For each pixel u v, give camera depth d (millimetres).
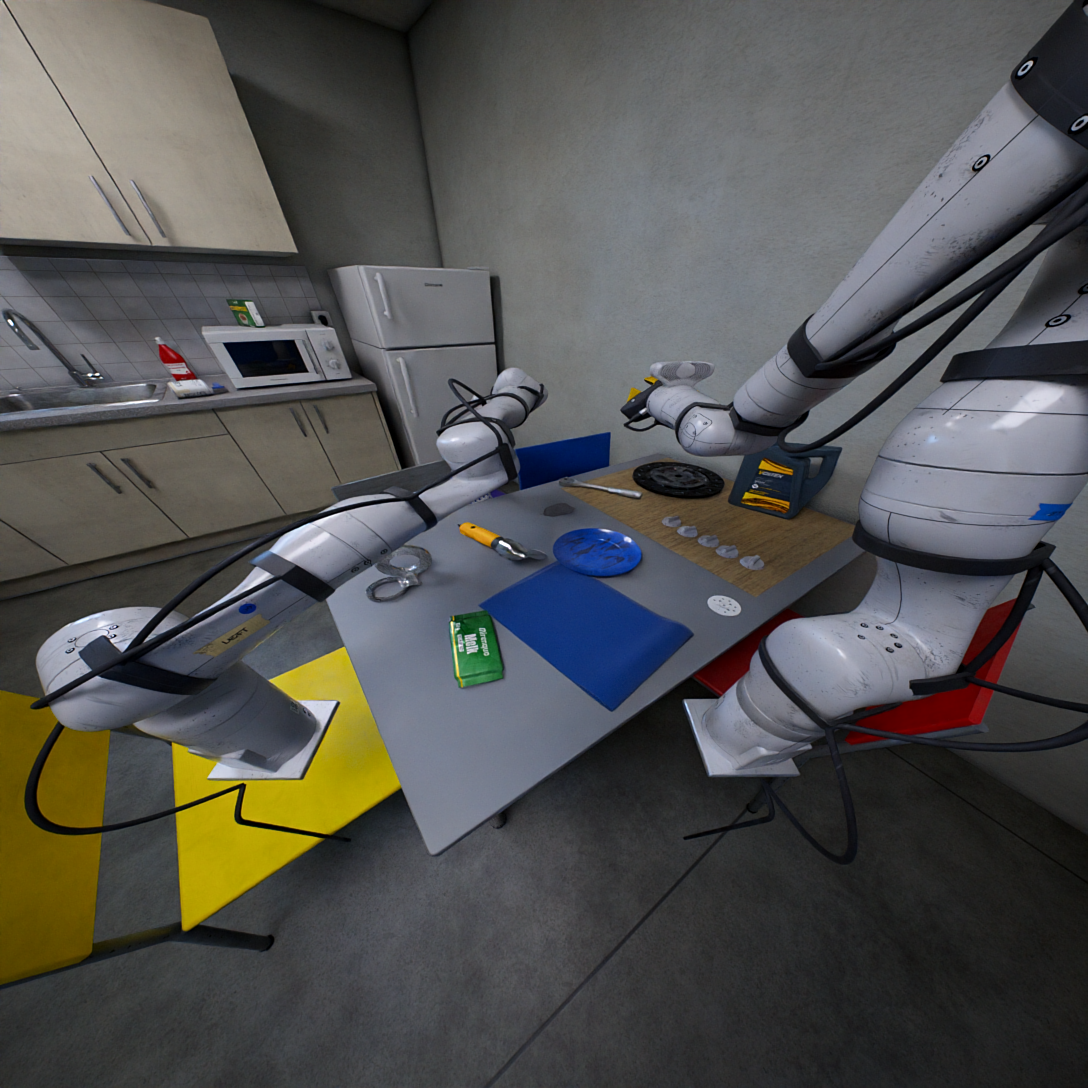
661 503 1075
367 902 804
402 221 1848
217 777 453
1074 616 764
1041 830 924
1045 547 232
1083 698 809
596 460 1448
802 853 881
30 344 1325
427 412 1932
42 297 1422
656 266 1118
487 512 1023
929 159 652
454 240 1862
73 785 528
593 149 1108
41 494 1378
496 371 1994
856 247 771
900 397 822
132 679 272
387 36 1468
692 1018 679
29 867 429
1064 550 734
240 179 1306
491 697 558
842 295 251
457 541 903
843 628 306
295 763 467
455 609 711
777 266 888
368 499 400
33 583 1588
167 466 1527
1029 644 839
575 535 911
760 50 752
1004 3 541
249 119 1420
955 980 720
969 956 746
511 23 1131
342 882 831
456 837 414
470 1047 651
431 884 829
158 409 1372
